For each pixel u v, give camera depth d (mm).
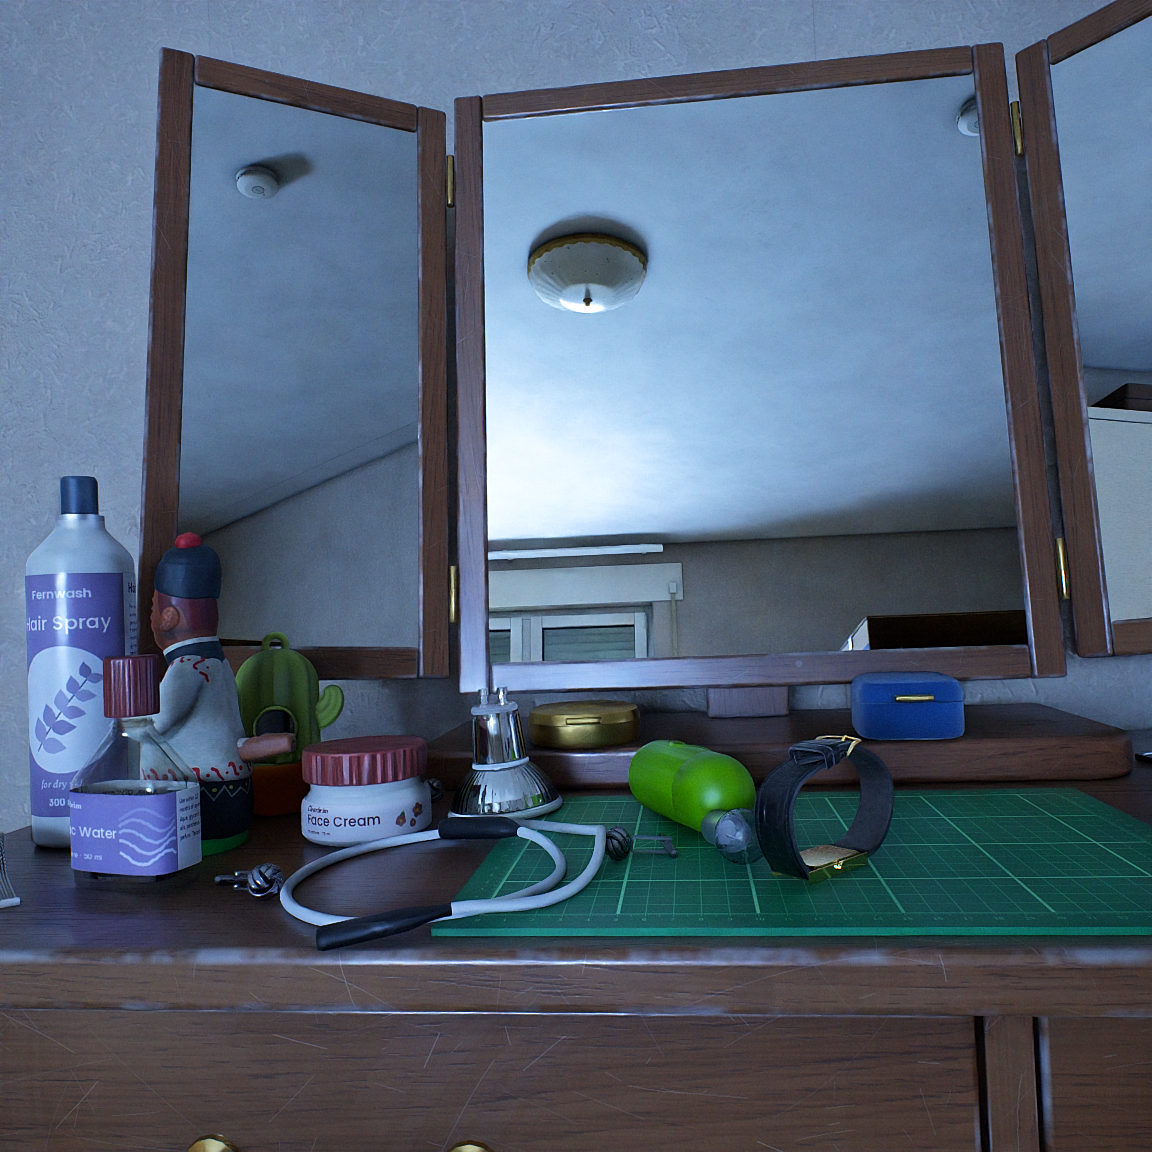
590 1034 332
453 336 822
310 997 325
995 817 460
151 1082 349
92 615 492
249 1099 345
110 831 401
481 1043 336
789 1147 323
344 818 460
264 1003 327
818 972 306
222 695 472
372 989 322
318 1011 343
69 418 861
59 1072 353
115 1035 351
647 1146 328
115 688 407
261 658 547
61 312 864
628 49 811
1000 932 313
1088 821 446
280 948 330
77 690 487
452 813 514
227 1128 345
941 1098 318
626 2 812
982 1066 321
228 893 397
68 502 506
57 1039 354
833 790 552
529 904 345
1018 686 763
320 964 325
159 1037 349
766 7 799
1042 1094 316
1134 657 754
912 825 452
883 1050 320
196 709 463
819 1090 322
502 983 317
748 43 800
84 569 491
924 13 784
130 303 857
